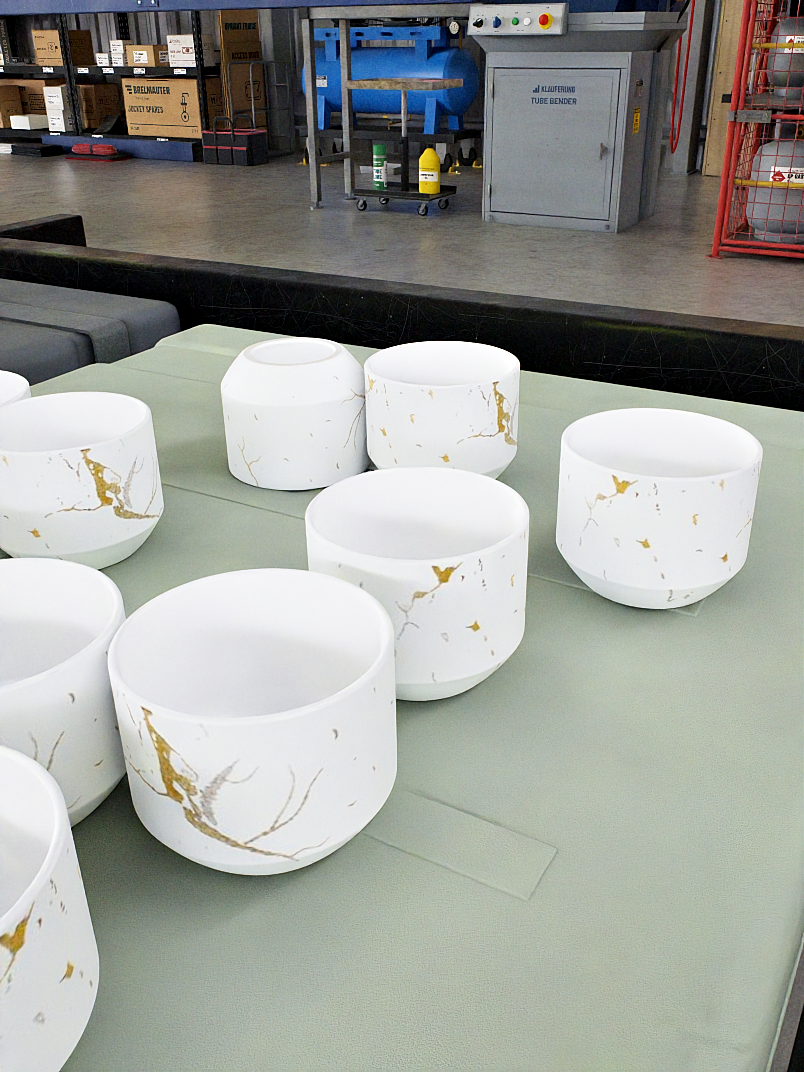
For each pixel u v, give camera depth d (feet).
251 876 0.993
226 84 21.842
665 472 1.561
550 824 1.050
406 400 1.673
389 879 0.986
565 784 1.105
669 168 20.144
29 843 0.867
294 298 3.009
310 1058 0.815
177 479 1.874
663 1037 0.826
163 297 3.274
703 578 1.359
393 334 2.883
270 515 1.736
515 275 11.715
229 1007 0.859
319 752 0.889
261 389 1.754
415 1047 0.822
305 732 0.872
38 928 0.698
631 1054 0.813
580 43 13.135
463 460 1.709
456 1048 0.821
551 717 1.212
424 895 0.967
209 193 17.873
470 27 13.491
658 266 12.051
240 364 1.802
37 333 2.829
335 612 1.084
